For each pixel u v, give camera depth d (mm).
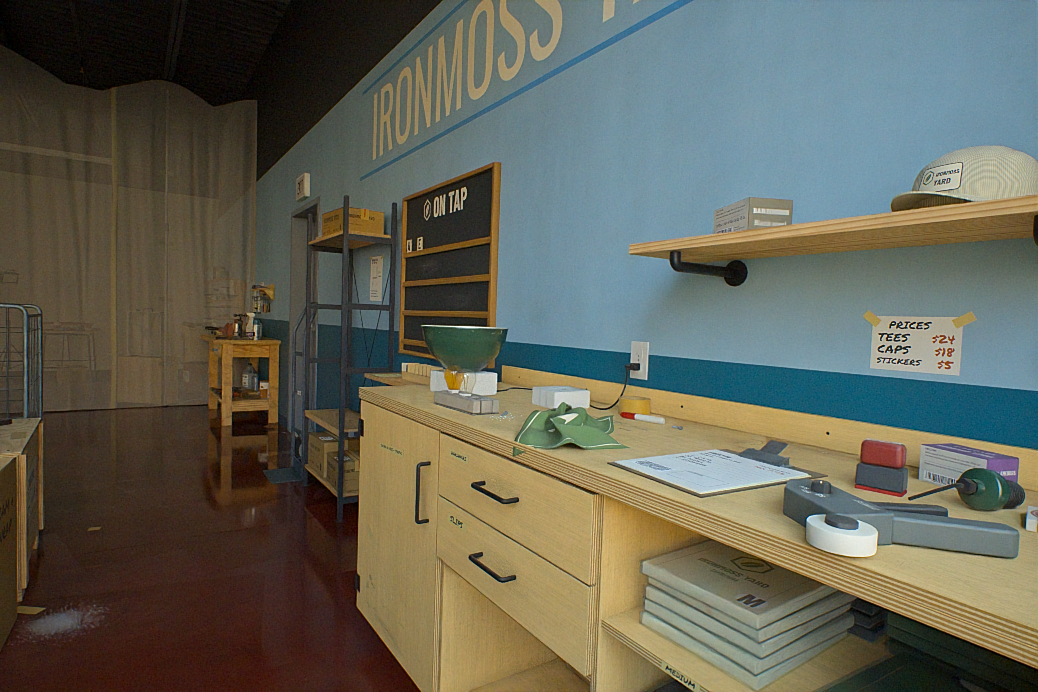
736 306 1507
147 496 3574
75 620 2144
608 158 1913
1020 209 822
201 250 10264
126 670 1861
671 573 985
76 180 9244
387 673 1893
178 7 5040
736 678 887
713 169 1568
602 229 1936
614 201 1888
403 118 3350
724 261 1538
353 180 4096
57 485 3727
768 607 877
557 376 2102
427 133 3078
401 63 3377
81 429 5420
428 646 1604
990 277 1063
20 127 8835
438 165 2967
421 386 2174
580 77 2033
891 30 1202
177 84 7993
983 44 1072
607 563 1052
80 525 3067
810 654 940
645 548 1105
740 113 1499
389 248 3524
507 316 2421
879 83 1221
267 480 4002
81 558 2669
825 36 1316
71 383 8532
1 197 8763
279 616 2223
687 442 1306
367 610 2014
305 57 5233
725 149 1537
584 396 1759
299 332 5695
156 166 9822
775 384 1416
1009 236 1011
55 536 2910
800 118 1365
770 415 1403
